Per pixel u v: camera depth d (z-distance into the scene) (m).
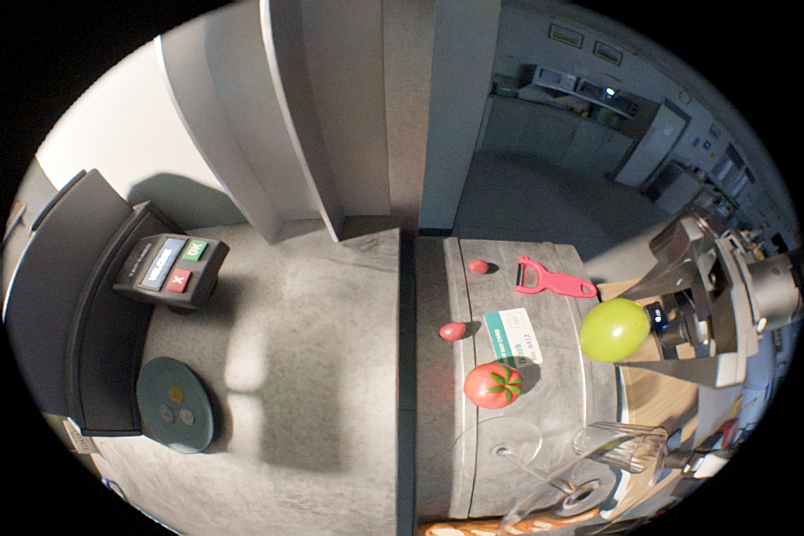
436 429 0.183
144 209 0.161
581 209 1.660
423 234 1.382
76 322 0.072
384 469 0.120
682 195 1.483
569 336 0.237
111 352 0.110
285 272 0.224
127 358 0.130
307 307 0.203
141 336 0.162
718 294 0.067
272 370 0.168
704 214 0.756
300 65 0.072
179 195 0.198
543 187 1.818
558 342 0.233
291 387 0.160
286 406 0.150
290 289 0.213
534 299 0.266
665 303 0.326
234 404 0.145
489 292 0.272
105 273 0.118
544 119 1.525
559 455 0.148
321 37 0.053
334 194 0.216
